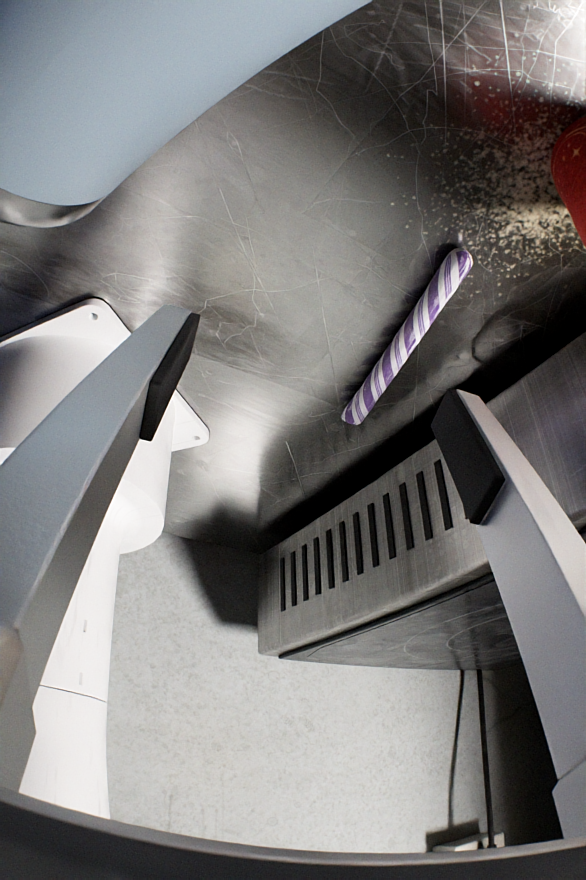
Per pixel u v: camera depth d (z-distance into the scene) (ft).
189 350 0.319
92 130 0.355
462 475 0.299
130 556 1.527
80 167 0.393
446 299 0.799
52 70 0.293
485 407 0.339
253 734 1.448
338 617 1.201
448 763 1.745
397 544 1.112
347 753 1.569
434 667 1.689
